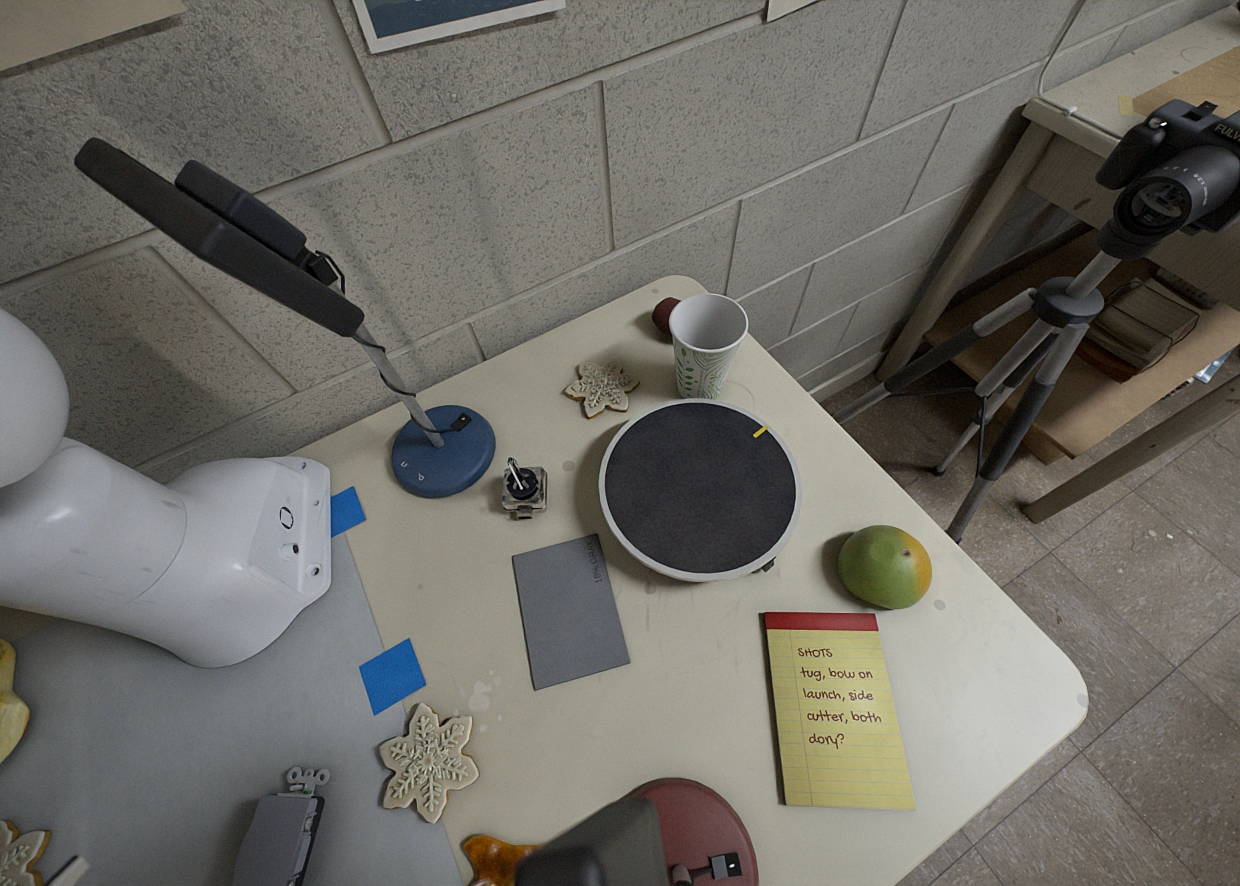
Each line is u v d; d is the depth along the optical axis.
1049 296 0.622
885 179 0.843
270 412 0.569
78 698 0.482
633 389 0.619
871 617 0.472
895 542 0.461
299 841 0.392
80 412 0.465
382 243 0.492
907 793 0.406
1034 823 0.989
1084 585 1.198
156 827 0.428
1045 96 0.857
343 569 0.529
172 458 0.548
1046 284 0.632
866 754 0.421
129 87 0.331
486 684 0.469
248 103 0.367
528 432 0.600
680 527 0.488
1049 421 1.170
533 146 0.497
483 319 0.626
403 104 0.416
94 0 0.295
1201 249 0.792
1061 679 0.445
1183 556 1.217
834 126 0.690
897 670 0.456
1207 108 0.460
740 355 0.638
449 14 0.385
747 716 0.445
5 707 0.459
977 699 0.441
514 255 0.580
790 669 0.455
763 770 0.425
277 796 0.412
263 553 0.470
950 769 0.418
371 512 0.561
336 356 0.559
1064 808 0.997
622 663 0.468
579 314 0.707
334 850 0.413
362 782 0.436
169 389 0.491
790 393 0.606
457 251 0.539
